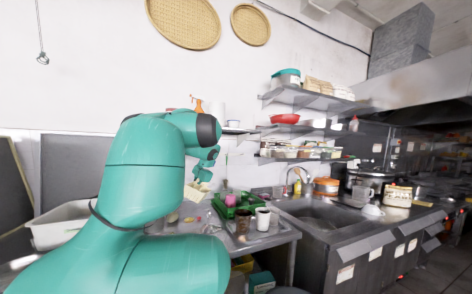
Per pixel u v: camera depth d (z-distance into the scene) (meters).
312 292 0.703
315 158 1.104
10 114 0.691
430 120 1.660
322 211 1.163
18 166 0.694
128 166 0.173
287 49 1.217
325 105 1.285
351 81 1.574
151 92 0.894
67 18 0.718
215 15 0.953
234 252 0.541
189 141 0.293
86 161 0.797
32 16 0.675
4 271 0.412
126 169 0.172
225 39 1.016
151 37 0.856
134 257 0.171
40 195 0.719
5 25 0.650
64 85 0.746
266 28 1.111
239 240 0.579
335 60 1.442
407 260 0.998
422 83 1.026
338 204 1.103
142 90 0.875
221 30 0.969
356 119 1.285
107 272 0.154
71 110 0.769
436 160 2.818
